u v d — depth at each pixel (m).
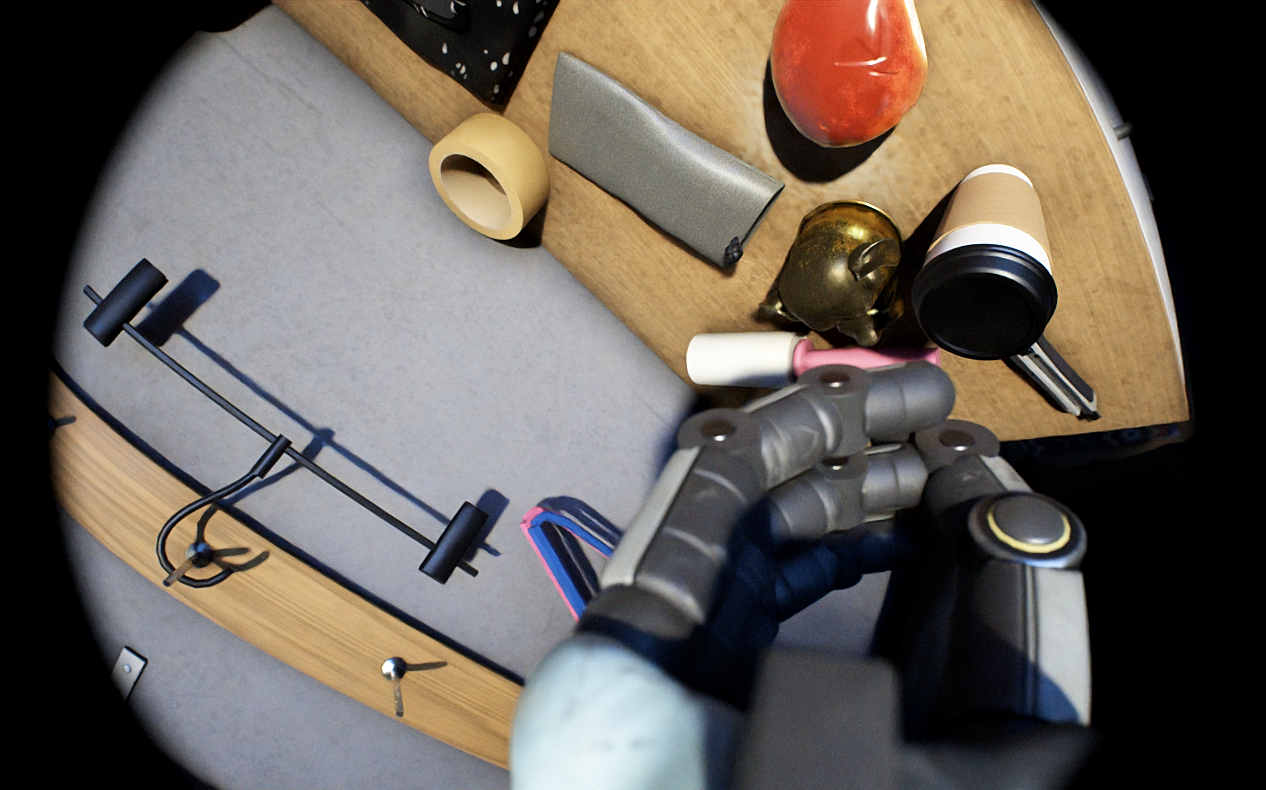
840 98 0.226
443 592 0.430
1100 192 0.236
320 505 0.388
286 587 0.355
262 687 0.345
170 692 0.308
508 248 0.508
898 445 0.164
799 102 0.242
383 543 0.410
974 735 0.084
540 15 0.308
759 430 0.133
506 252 0.506
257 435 0.369
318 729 0.360
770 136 0.315
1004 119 0.238
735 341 0.457
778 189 0.328
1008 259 0.205
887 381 0.143
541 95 0.371
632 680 0.075
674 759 0.063
